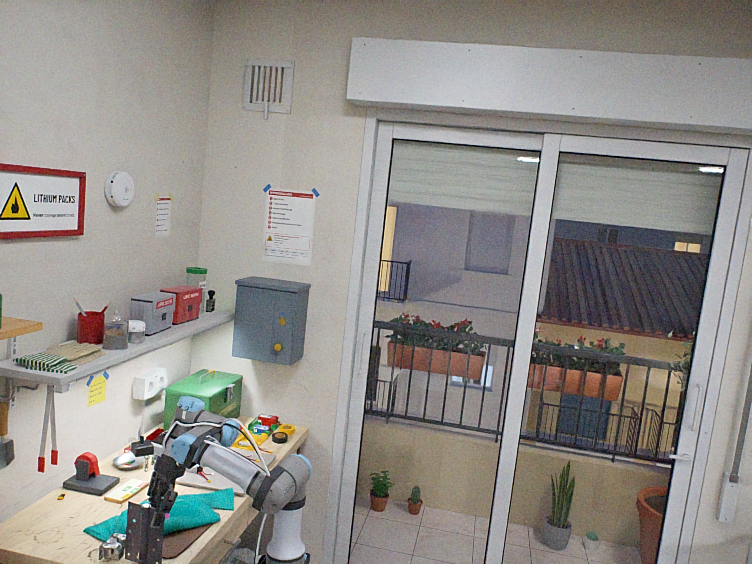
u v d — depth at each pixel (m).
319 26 2.341
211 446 1.348
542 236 2.273
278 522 1.409
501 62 2.103
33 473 1.732
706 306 2.188
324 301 2.454
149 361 2.268
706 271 2.185
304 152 2.405
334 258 2.427
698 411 2.193
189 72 2.286
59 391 1.480
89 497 1.777
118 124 1.909
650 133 2.159
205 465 1.348
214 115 2.461
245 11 2.391
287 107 2.387
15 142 1.517
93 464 1.820
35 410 1.708
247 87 2.410
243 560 2.417
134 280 2.105
